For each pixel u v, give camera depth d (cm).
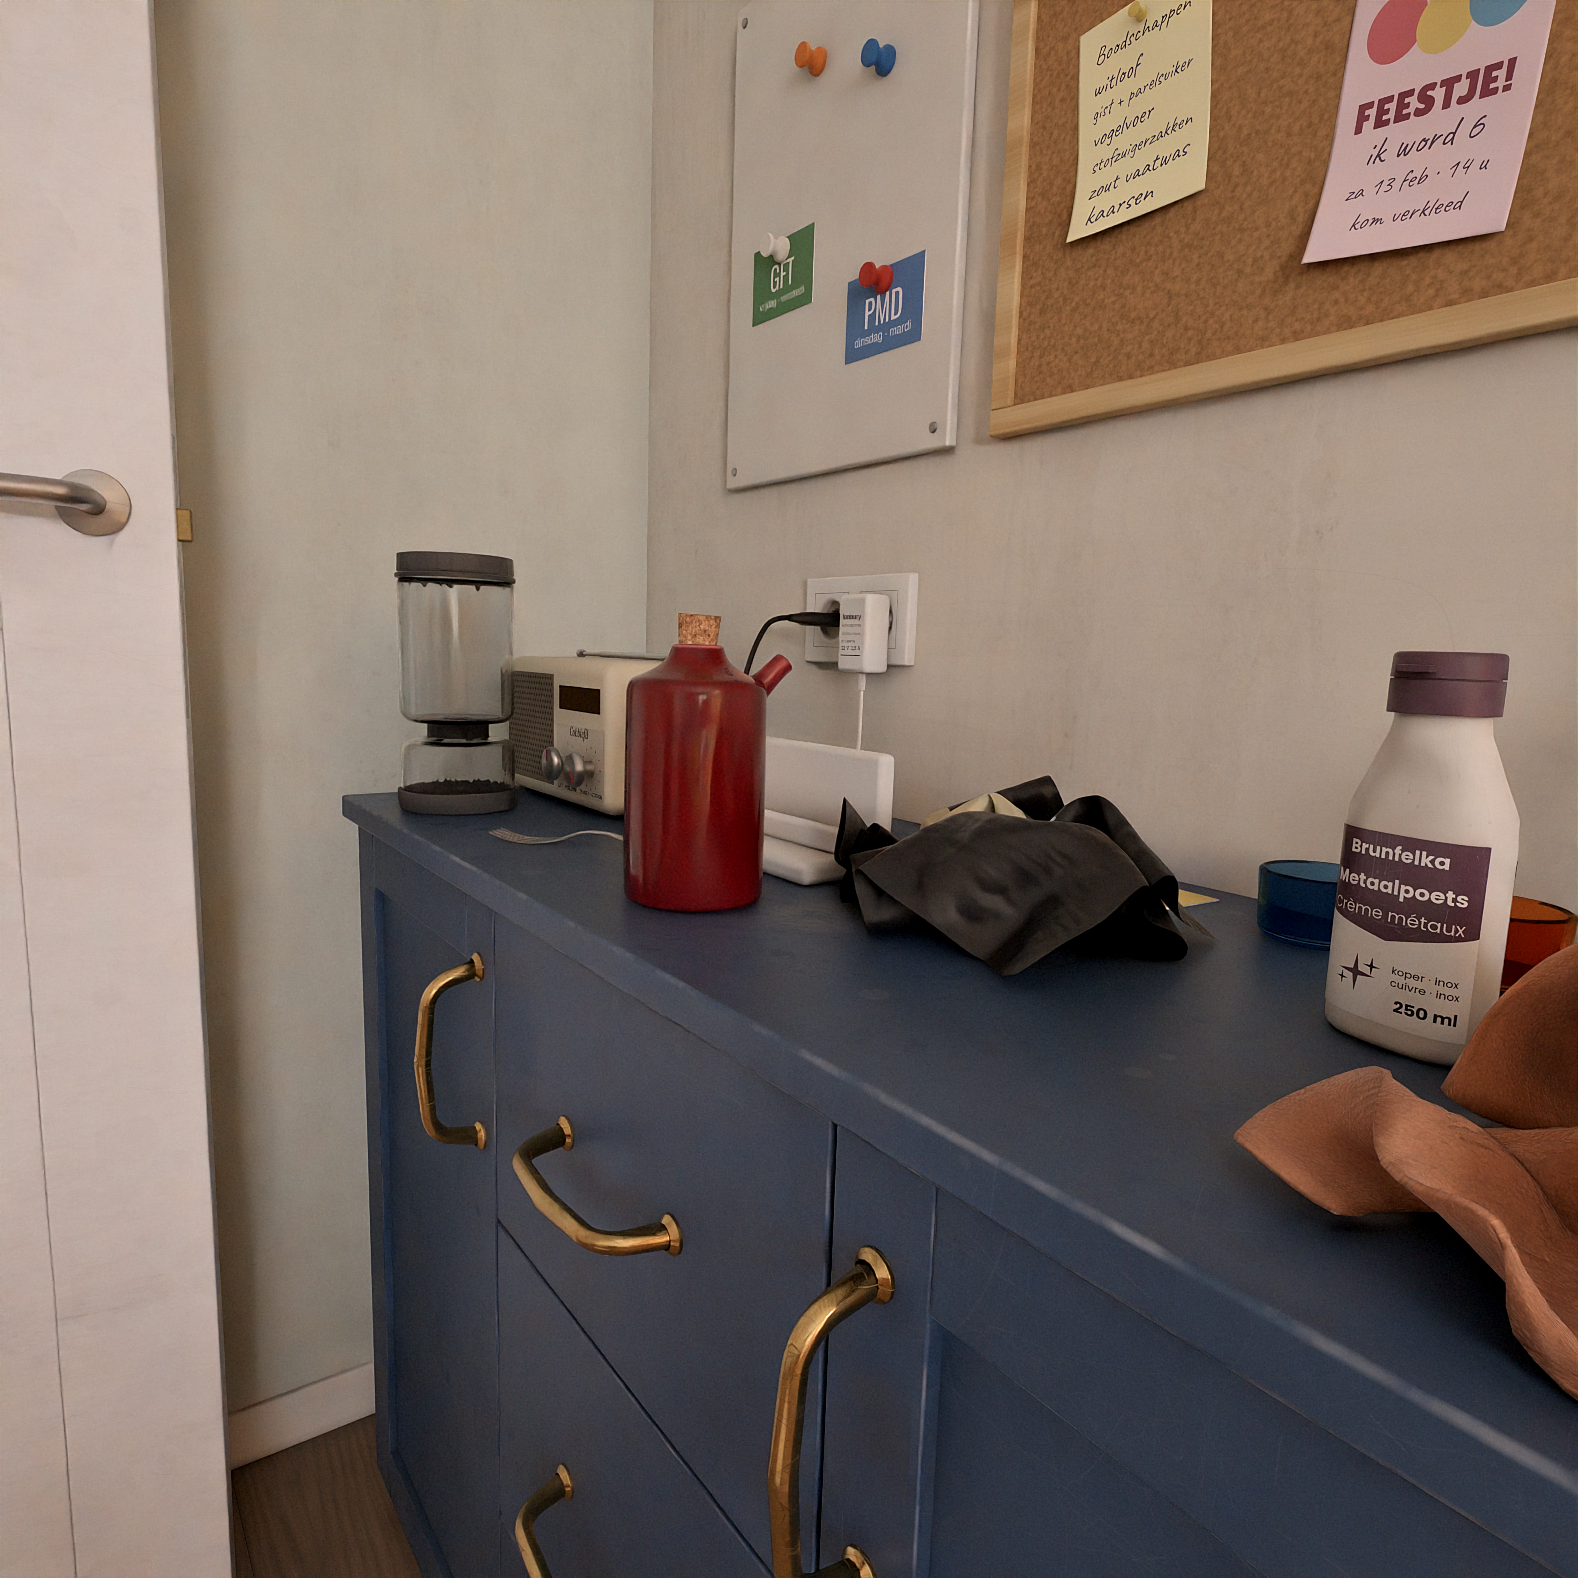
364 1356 123.7
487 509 118.8
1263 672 66.1
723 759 57.3
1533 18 51.4
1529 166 51.9
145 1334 89.6
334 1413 121.7
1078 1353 30.3
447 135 110.8
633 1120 53.5
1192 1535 28.3
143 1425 90.6
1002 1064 38.1
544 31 115.4
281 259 103.1
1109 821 54.3
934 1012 43.4
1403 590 59.0
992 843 50.9
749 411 108.9
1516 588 54.5
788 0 99.4
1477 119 53.6
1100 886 48.0
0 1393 85.4
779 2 100.6
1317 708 63.4
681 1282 50.2
